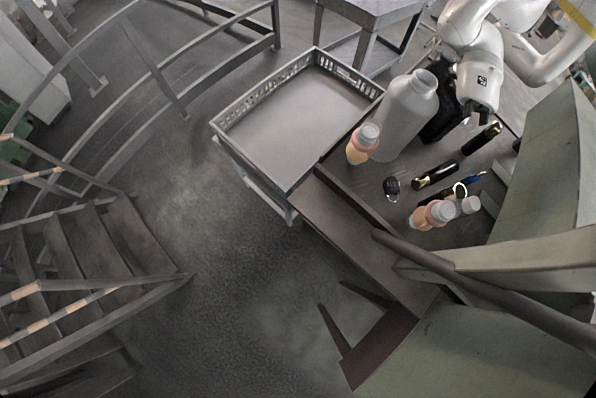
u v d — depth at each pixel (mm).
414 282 421
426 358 285
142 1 767
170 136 1661
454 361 228
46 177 1572
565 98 236
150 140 1655
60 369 558
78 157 1628
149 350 1174
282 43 1972
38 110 1454
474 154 476
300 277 1359
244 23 1896
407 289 417
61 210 963
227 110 807
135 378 1086
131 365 1119
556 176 206
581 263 70
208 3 1959
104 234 1050
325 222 461
